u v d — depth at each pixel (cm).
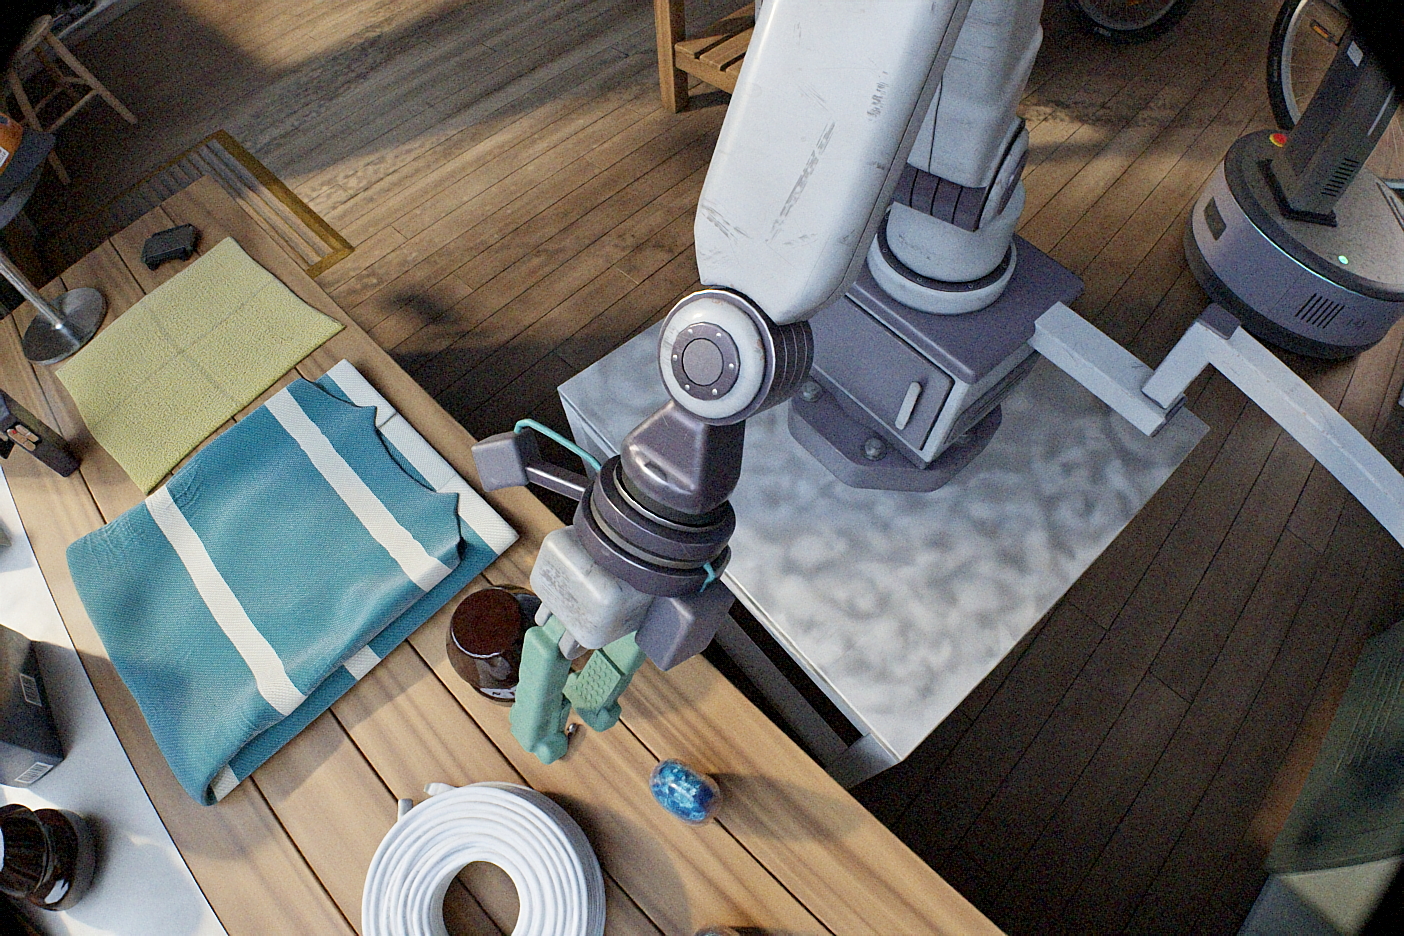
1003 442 75.8
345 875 51.7
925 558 69.6
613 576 28.0
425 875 46.9
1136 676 109.9
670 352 25.0
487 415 139.5
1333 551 118.4
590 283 155.9
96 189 186.3
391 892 46.3
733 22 172.2
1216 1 219.8
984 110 35.5
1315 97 114.0
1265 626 112.5
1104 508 71.5
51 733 56.1
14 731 51.2
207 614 60.2
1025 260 59.7
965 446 70.2
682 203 167.6
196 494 65.3
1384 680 90.7
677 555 27.7
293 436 69.5
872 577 68.9
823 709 109.8
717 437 26.8
